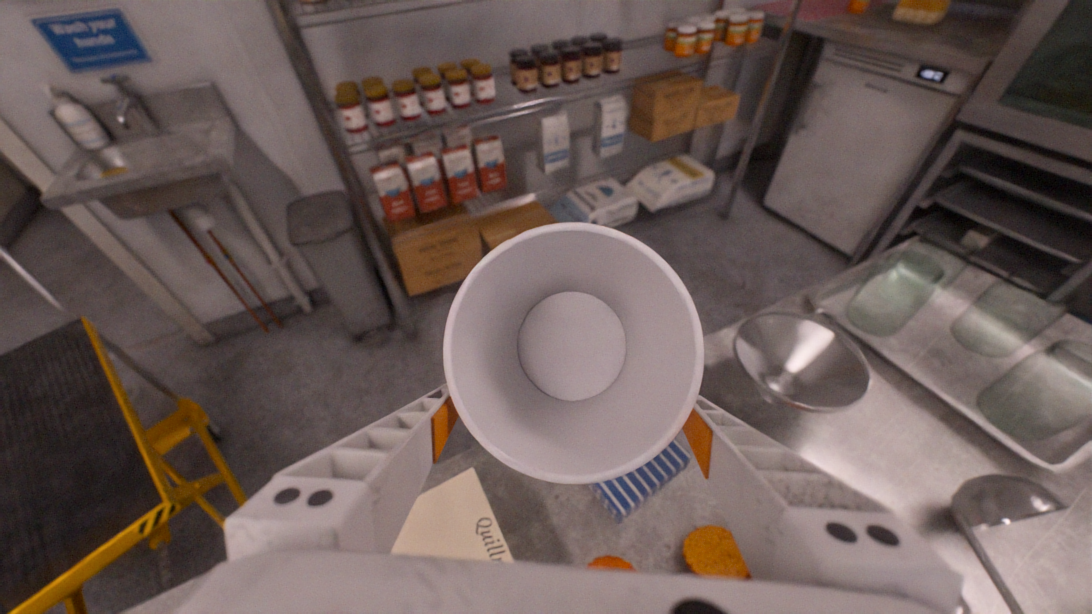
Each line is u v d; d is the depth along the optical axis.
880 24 1.639
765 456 0.098
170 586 1.020
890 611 0.052
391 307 1.930
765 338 0.521
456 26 1.489
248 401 1.606
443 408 0.125
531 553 0.408
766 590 0.054
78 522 0.705
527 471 0.123
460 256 1.719
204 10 1.185
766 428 0.487
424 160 1.428
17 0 1.031
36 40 1.084
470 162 1.485
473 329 0.147
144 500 0.727
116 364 1.771
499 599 0.053
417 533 0.331
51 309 2.039
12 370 0.950
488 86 1.317
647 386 0.158
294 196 1.612
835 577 0.063
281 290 1.838
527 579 0.056
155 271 1.562
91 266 2.271
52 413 0.863
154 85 1.238
